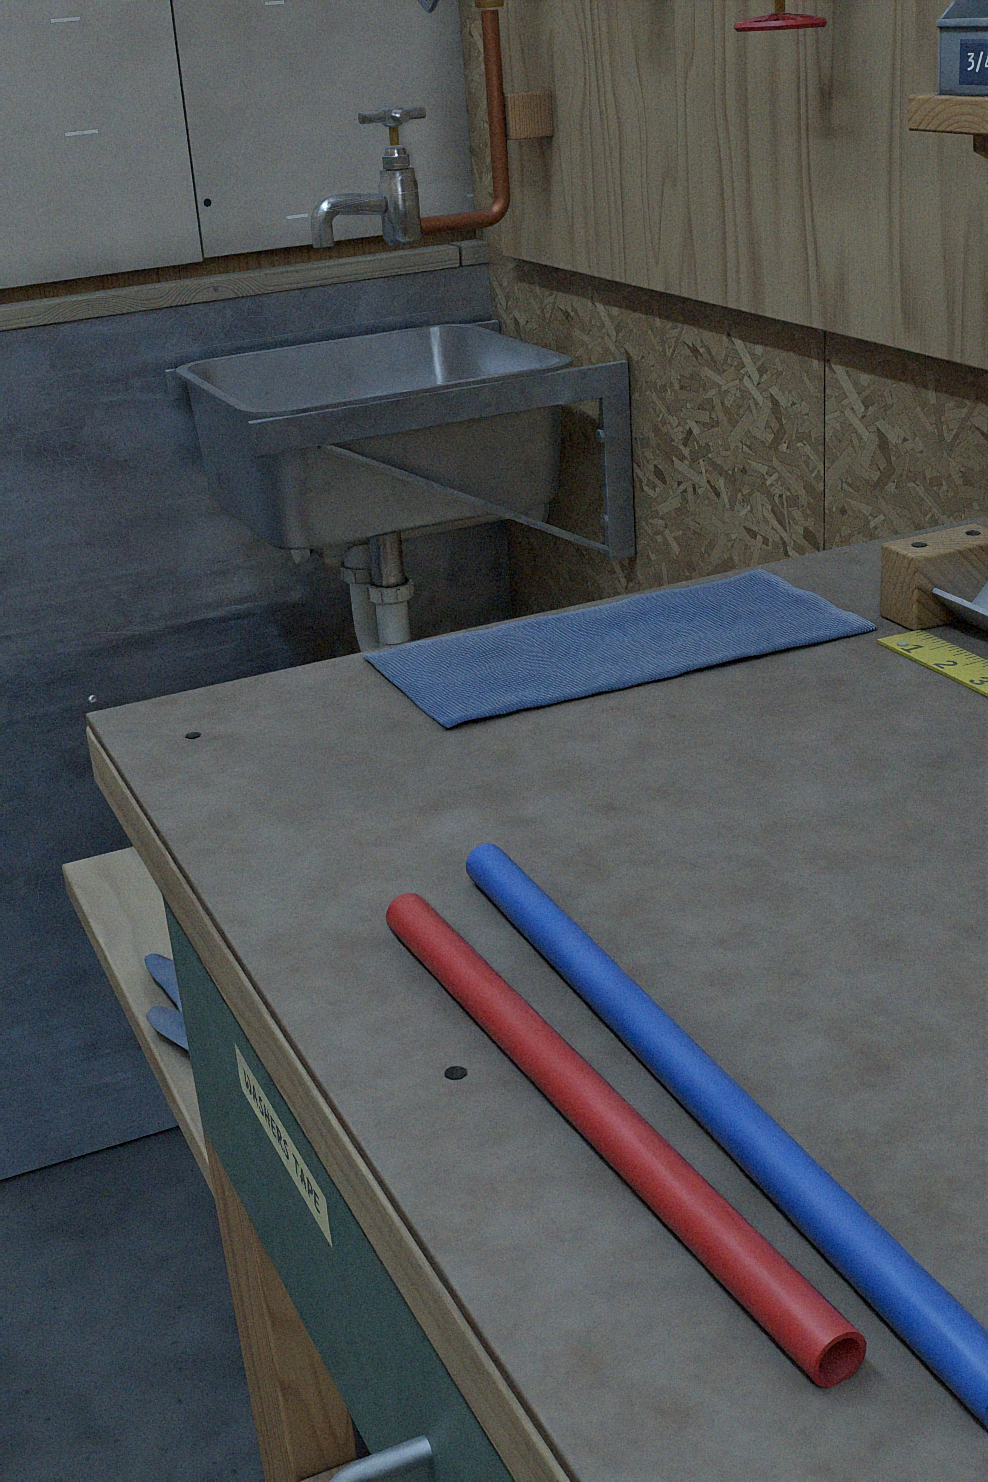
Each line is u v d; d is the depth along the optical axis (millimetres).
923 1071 509
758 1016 543
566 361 1527
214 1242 1784
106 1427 1551
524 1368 409
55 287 1635
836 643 840
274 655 1819
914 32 1052
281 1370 876
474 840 671
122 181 1615
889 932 585
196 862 669
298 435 1427
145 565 1725
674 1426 389
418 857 661
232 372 1665
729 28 1236
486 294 1780
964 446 1132
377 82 1685
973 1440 378
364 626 1743
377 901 630
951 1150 474
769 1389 397
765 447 1360
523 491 1552
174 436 1692
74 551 1689
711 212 1317
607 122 1434
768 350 1323
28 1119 1883
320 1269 611
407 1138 497
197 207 1657
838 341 1236
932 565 835
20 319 1588
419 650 859
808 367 1279
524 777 721
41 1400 1587
